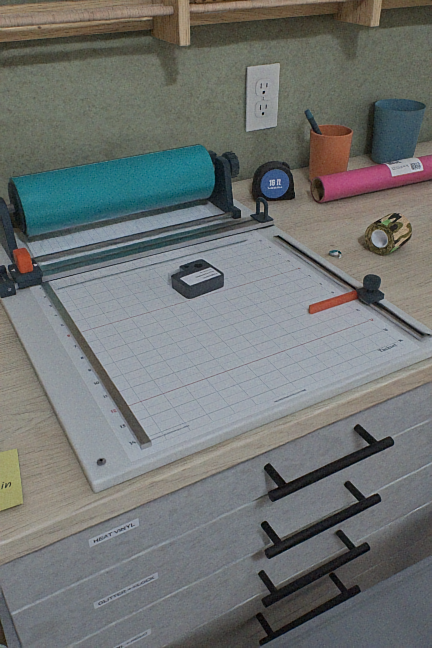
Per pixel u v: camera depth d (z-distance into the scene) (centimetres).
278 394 62.6
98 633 67.0
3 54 86.9
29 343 70.4
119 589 64.8
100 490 53.8
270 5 93.6
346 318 74.4
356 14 104.7
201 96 105.3
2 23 77.0
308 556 82.7
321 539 82.1
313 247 93.8
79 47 91.5
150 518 61.3
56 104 94.0
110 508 54.2
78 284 81.6
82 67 93.2
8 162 94.8
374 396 66.5
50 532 51.9
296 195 111.3
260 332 72.0
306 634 46.7
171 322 73.8
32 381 67.0
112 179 88.7
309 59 112.3
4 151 93.7
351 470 76.6
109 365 66.8
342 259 90.5
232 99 108.6
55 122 95.3
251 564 76.1
